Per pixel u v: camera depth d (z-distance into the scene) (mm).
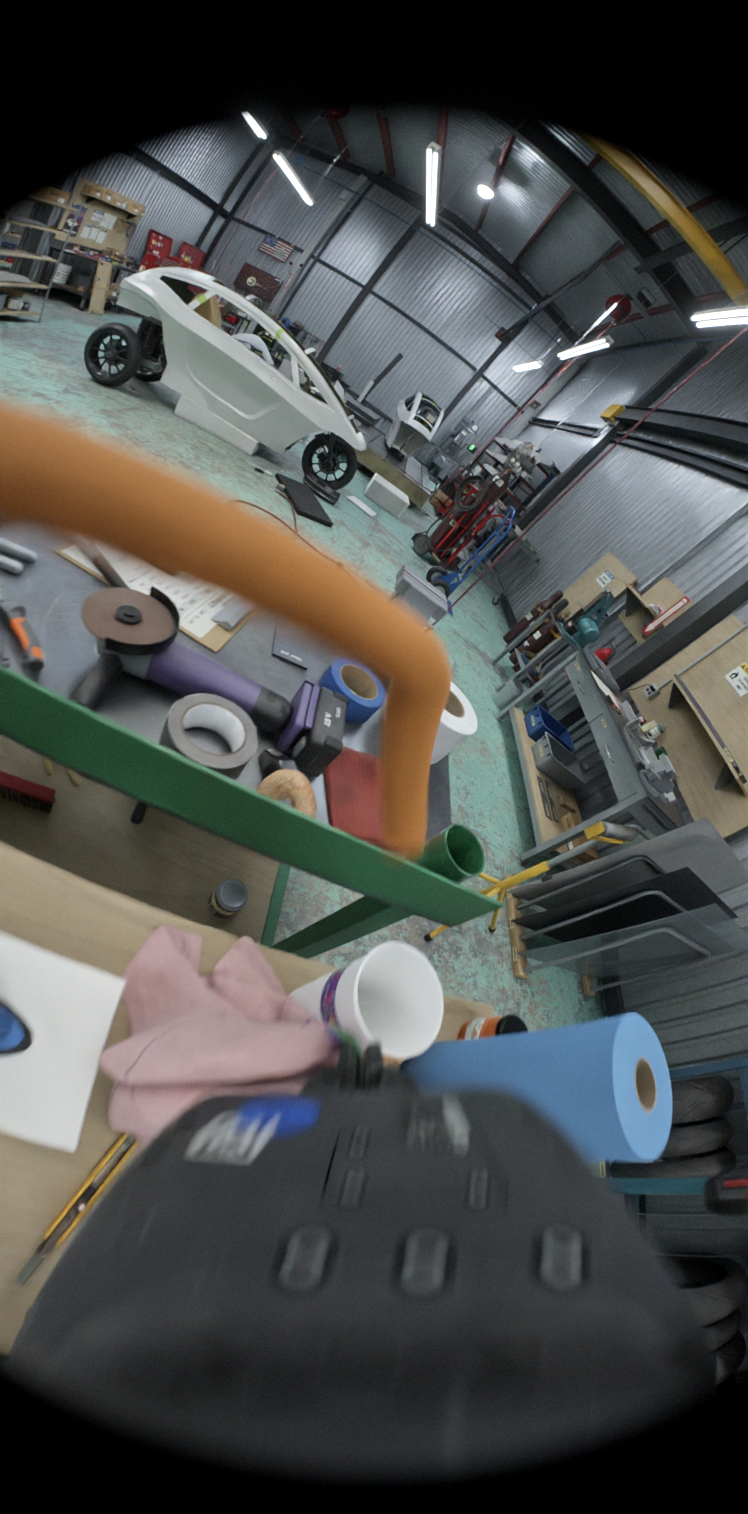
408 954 335
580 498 5198
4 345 2056
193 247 5138
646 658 2994
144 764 373
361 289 6693
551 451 6945
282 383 2886
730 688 2326
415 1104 90
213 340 2466
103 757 370
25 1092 184
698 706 2296
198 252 5408
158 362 2773
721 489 2899
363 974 379
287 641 708
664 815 2045
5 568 421
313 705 561
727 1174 452
